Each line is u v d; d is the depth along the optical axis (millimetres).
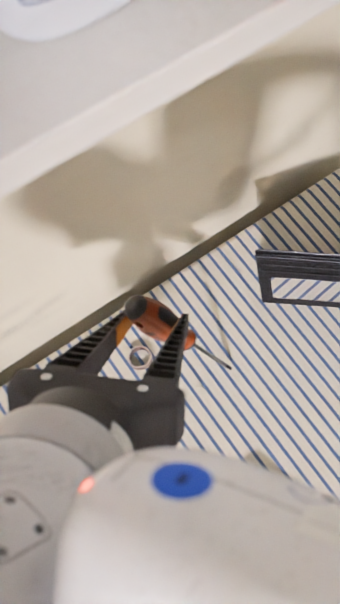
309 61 590
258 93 579
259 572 207
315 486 591
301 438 607
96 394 367
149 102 311
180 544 211
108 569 210
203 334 644
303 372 630
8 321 600
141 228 620
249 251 677
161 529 214
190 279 666
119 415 368
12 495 279
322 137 696
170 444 401
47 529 277
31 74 300
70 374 403
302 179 735
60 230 553
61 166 501
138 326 507
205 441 606
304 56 581
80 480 308
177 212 636
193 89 527
